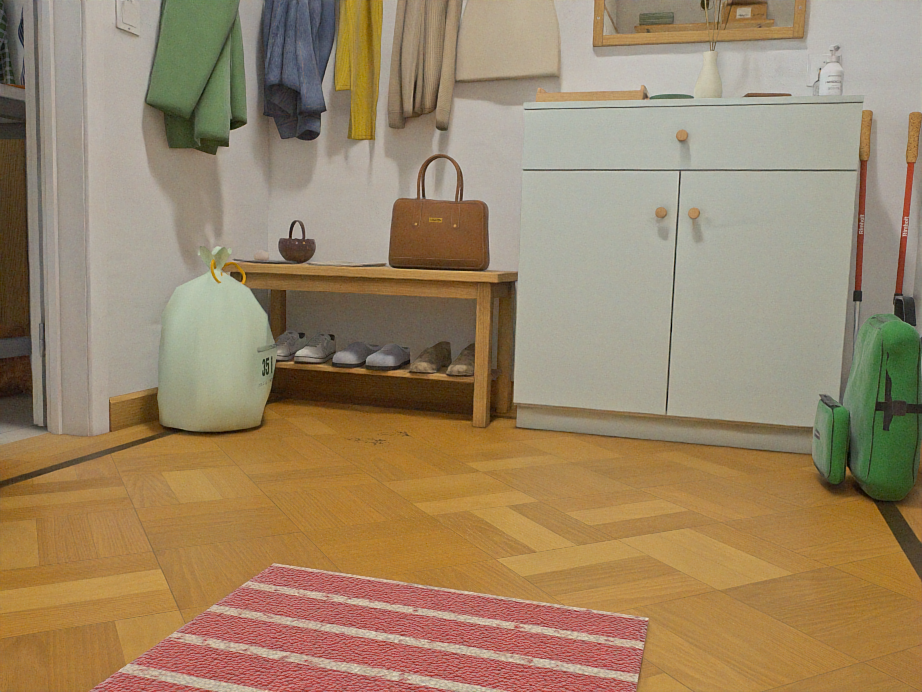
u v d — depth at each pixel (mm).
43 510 1587
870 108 2389
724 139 2194
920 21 2332
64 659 1025
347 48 2709
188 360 2184
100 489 1733
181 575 1296
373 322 2904
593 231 2316
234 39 2456
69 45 2099
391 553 1418
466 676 1001
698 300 2251
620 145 2273
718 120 2194
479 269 2472
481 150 2734
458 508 1679
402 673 1004
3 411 2484
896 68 2360
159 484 1782
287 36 2713
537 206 2356
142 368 2389
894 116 2373
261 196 2935
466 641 1091
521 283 2390
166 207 2446
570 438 2355
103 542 1428
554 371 2386
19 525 1500
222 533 1491
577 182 2317
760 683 1019
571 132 2308
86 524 1516
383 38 2796
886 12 2355
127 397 2314
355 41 2721
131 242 2312
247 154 2834
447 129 2685
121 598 1206
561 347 2374
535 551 1449
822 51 2412
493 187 2734
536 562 1397
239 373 2242
